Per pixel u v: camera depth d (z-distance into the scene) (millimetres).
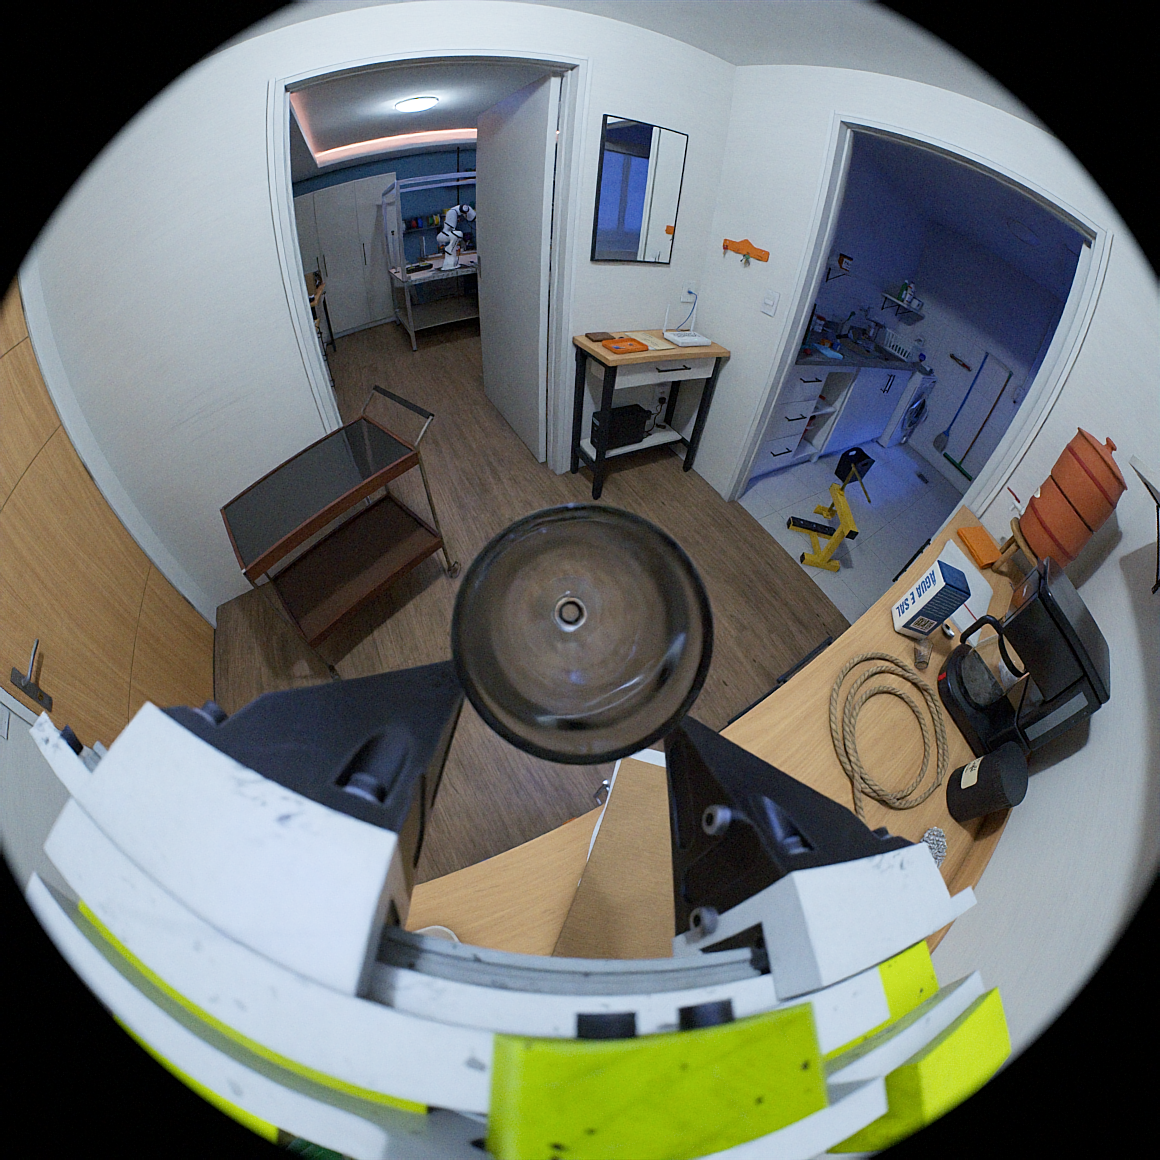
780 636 1642
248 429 1089
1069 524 456
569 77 592
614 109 741
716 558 1892
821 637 1648
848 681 545
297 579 1340
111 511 713
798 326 1328
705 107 771
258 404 1052
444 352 3299
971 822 367
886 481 2562
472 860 1044
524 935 324
